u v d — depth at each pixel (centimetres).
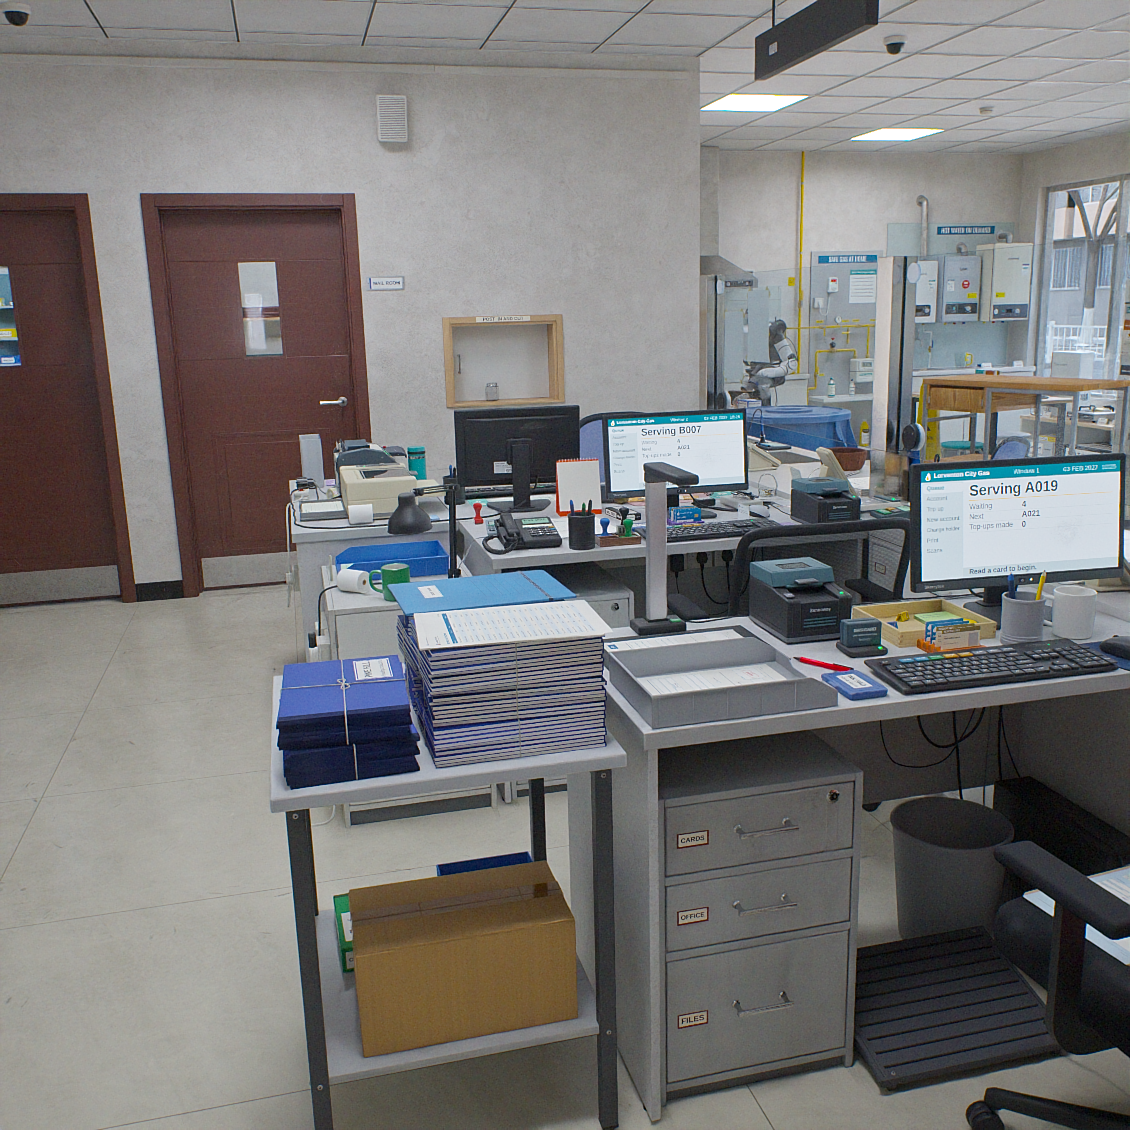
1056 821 237.6
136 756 372.6
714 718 182.8
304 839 170.1
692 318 622.0
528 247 590.5
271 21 499.0
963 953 231.3
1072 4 507.5
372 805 316.7
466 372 612.3
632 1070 207.5
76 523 573.2
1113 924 141.6
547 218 589.7
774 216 978.6
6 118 516.7
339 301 582.3
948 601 239.4
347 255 566.7
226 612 552.7
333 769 169.4
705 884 194.4
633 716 186.5
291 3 471.3
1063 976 153.9
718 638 227.7
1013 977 225.8
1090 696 242.1
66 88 520.2
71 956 255.8
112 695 434.2
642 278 609.8
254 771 357.6
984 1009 218.1
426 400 594.4
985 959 229.6
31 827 322.1
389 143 561.6
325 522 370.3
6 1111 205.9
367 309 576.4
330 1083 181.5
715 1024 201.5
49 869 297.0
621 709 190.7
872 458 369.8
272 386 583.1
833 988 206.5
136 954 255.9
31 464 561.2
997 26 542.8
